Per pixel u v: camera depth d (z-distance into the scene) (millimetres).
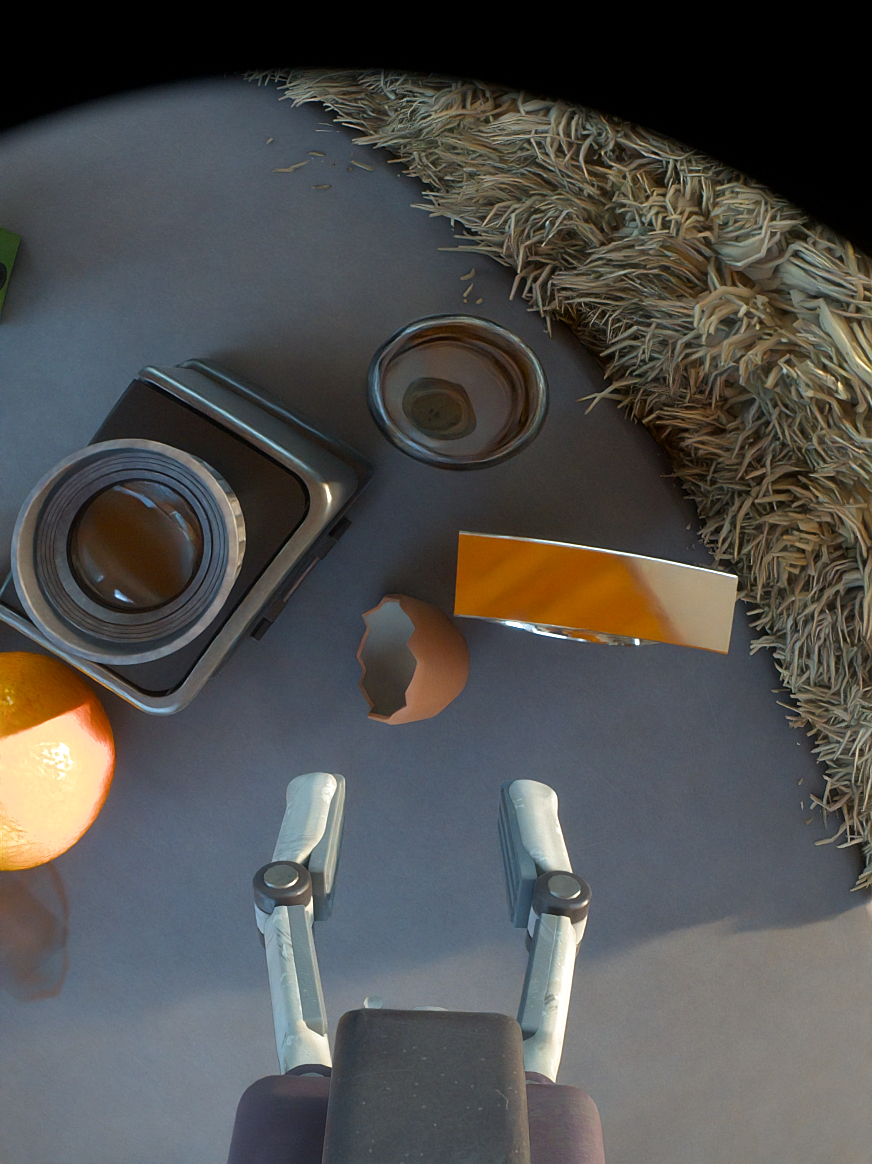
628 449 215
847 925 310
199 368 189
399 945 334
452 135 127
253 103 141
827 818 283
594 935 325
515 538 168
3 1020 376
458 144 131
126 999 362
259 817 306
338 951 338
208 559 166
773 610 211
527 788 182
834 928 312
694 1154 398
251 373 212
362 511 239
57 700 234
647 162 114
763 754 272
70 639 171
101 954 348
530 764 286
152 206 171
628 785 286
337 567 251
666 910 315
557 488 227
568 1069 367
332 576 253
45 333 201
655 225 121
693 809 289
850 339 122
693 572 166
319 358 208
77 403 218
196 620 168
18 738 225
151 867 322
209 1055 377
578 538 236
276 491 167
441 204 168
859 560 186
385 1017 98
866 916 306
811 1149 394
